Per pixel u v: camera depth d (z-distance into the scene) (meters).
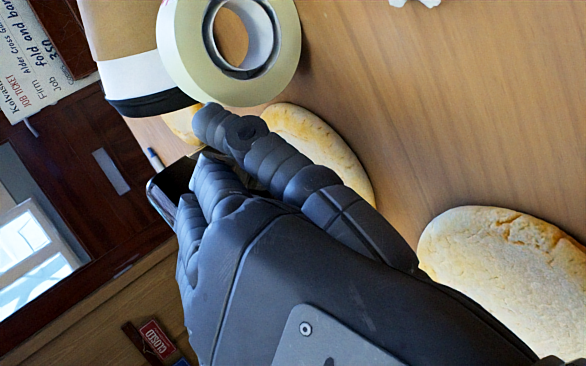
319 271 0.090
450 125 0.139
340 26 0.150
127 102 0.202
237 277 0.097
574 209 0.120
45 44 0.378
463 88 0.126
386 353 0.077
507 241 0.136
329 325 0.083
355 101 0.168
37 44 0.374
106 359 1.847
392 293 0.084
